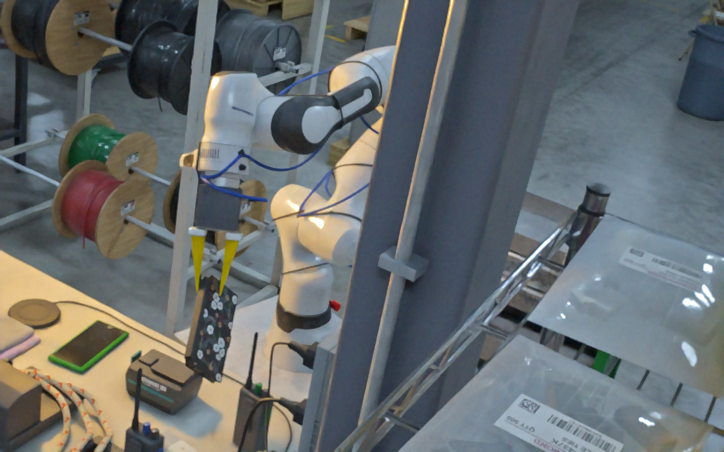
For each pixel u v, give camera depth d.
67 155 3.761
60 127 4.900
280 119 1.595
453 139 0.948
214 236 3.499
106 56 5.483
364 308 1.069
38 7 3.160
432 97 0.912
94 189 3.351
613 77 7.751
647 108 7.118
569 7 0.946
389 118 0.977
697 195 5.652
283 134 1.596
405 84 0.956
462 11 0.871
